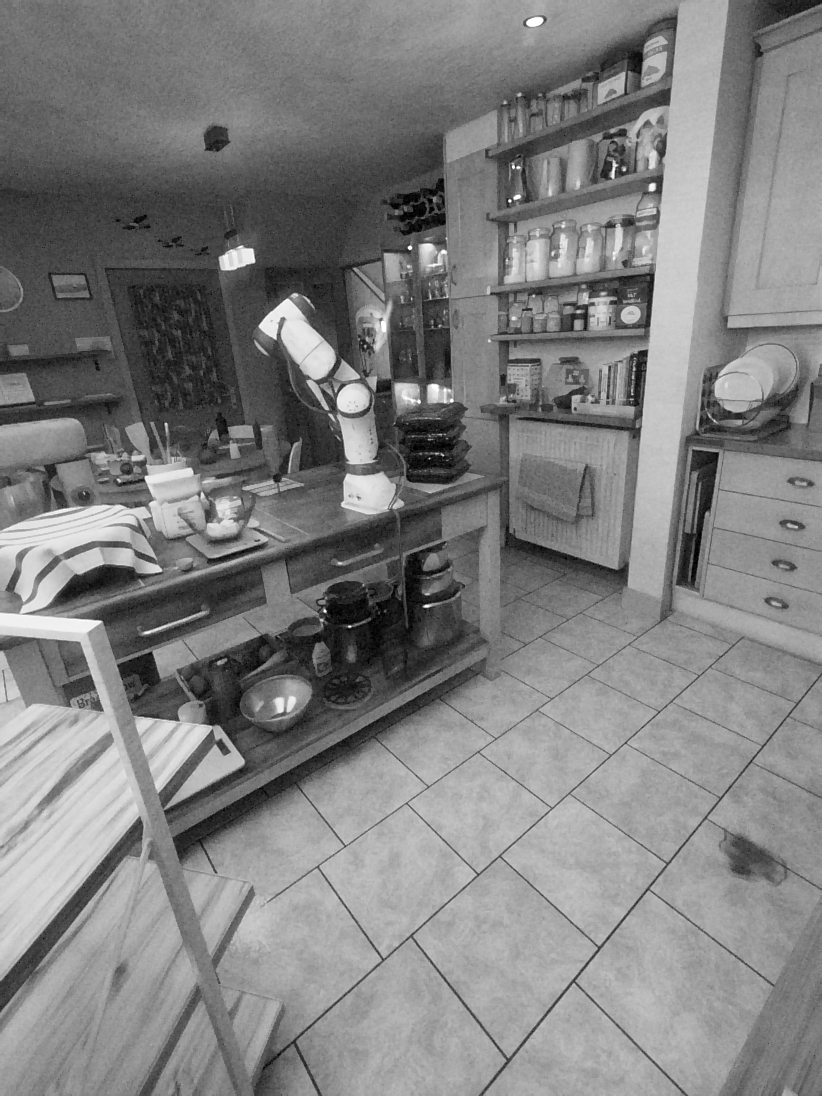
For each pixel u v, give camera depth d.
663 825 1.604
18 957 0.558
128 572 1.373
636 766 1.820
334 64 2.180
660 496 2.497
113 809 0.730
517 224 2.931
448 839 1.607
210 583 1.400
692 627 2.592
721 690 2.153
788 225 2.050
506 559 3.475
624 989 1.221
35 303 3.761
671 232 2.149
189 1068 1.044
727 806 1.651
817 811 1.615
